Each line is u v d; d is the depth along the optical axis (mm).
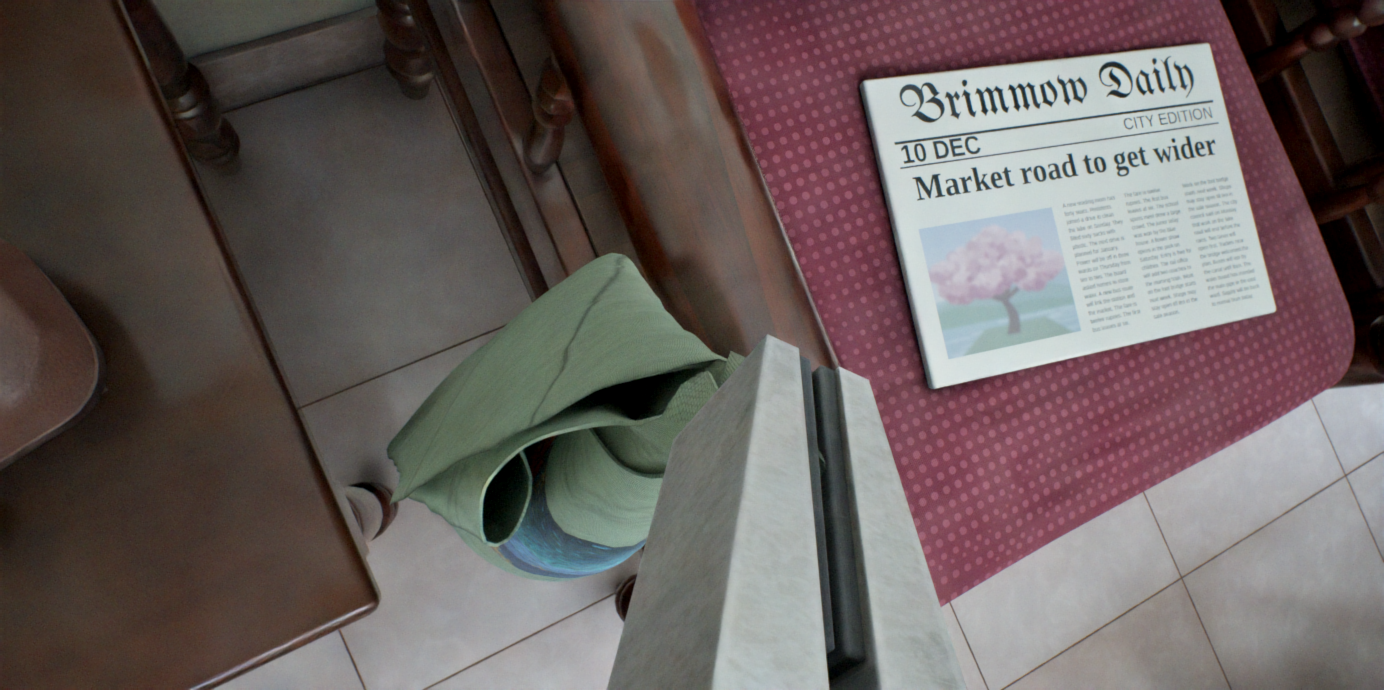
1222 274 580
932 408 523
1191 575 1099
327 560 303
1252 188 603
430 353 903
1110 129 569
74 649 281
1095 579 1065
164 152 305
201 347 300
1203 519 1113
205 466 297
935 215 527
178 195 304
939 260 524
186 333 300
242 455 300
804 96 523
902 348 523
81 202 296
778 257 322
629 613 83
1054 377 545
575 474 182
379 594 313
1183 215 576
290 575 299
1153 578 1085
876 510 79
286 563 299
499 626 889
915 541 79
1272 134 622
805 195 518
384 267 902
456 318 914
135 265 298
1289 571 1137
